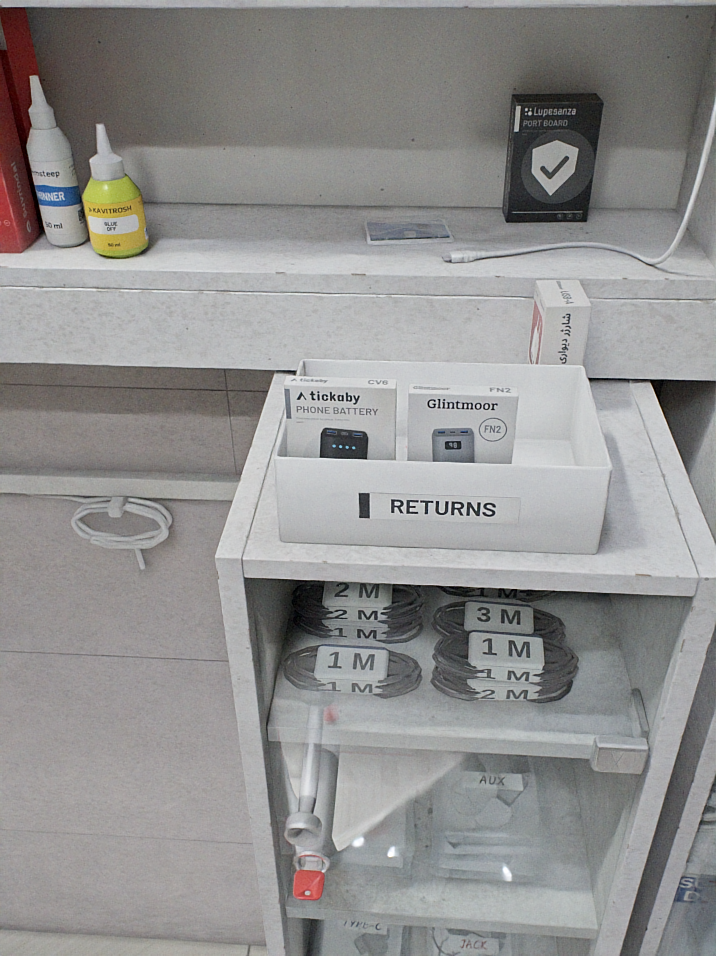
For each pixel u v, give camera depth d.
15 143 0.666
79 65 0.721
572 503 0.489
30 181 0.701
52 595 1.072
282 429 0.512
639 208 0.750
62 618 1.093
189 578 1.039
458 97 0.712
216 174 0.762
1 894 1.470
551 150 0.692
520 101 0.676
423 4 0.540
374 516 0.504
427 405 0.470
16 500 0.991
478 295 0.643
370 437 0.483
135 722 1.196
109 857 1.386
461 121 0.723
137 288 0.660
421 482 0.488
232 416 0.907
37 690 1.173
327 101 0.722
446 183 0.752
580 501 0.488
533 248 0.667
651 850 0.829
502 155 0.735
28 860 1.406
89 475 0.948
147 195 0.777
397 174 0.750
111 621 1.089
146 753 1.232
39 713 1.200
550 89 0.704
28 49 0.678
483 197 0.756
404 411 0.599
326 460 0.485
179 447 0.934
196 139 0.747
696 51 0.682
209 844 1.346
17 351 0.697
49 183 0.657
